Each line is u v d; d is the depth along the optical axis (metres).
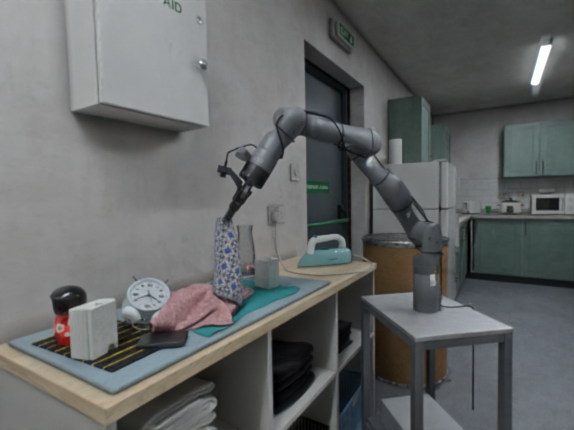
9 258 0.801
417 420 1.060
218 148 1.386
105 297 0.995
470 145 5.276
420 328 1.116
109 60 0.844
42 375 0.641
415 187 2.757
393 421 1.349
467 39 2.866
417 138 3.285
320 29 2.142
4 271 0.793
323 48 2.180
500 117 5.053
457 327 1.118
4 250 0.793
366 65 2.868
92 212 0.960
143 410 0.746
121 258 1.036
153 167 1.128
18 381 0.706
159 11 0.965
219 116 1.388
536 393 2.051
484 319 1.186
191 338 0.768
